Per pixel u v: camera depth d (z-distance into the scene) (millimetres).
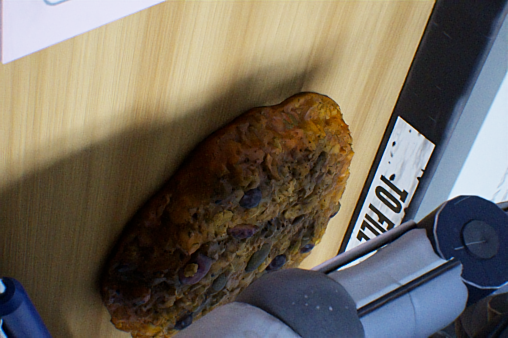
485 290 164
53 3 186
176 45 226
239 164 260
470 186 384
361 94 312
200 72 240
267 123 270
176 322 285
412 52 318
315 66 279
